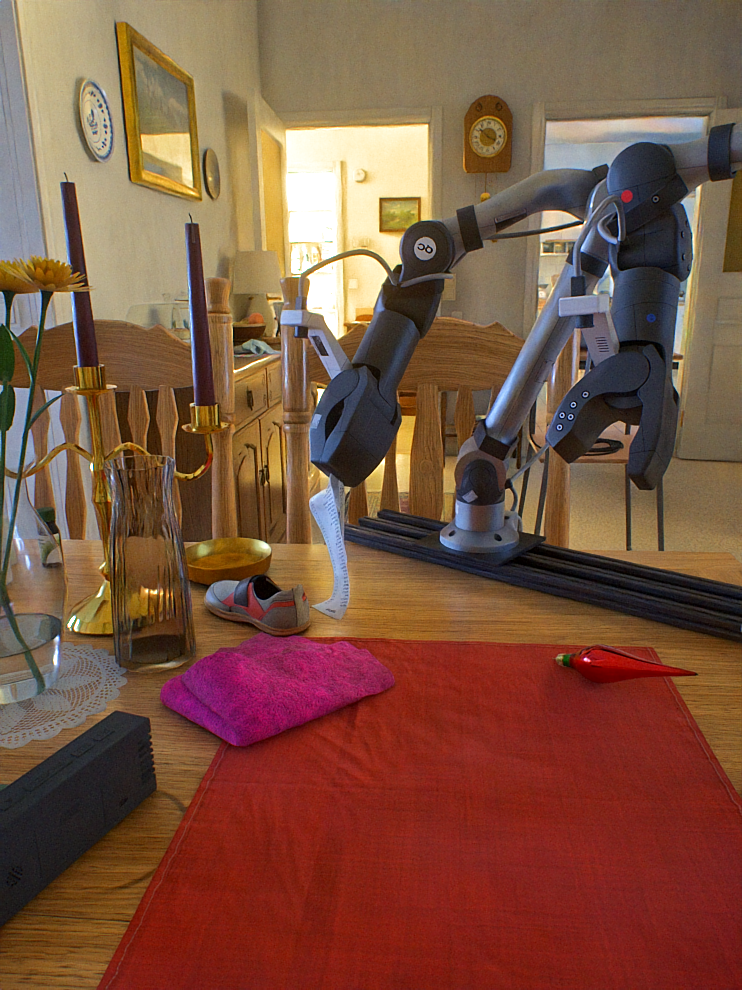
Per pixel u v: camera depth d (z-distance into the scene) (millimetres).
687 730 629
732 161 710
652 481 735
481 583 945
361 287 6701
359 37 4422
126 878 481
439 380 1213
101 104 2417
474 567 975
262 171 3892
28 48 1991
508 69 4396
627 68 4339
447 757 597
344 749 609
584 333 721
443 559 1005
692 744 610
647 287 744
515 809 537
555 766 585
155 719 658
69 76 2239
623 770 579
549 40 4336
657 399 702
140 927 443
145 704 682
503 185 4571
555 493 1179
